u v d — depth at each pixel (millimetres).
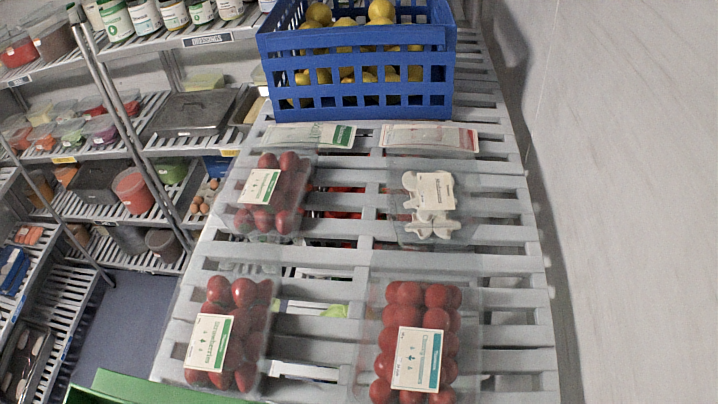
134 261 2240
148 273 2217
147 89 1821
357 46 575
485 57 801
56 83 1818
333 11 872
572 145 467
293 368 857
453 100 703
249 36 1062
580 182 442
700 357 191
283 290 476
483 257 478
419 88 620
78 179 1885
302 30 560
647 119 280
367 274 482
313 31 554
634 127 305
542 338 399
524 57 673
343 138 622
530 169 665
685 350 210
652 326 262
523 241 488
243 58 1652
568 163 483
